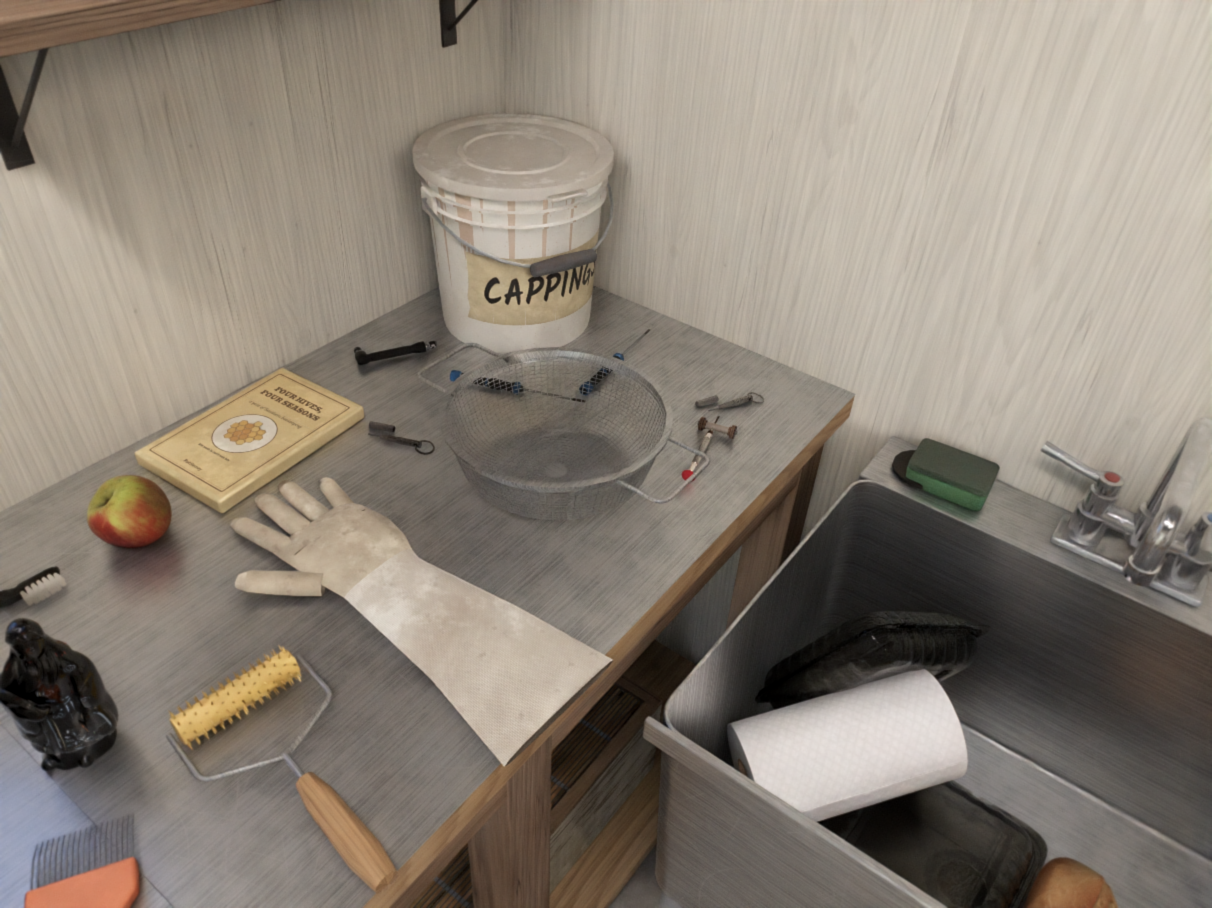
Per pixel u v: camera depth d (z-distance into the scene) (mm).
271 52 989
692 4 1070
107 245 930
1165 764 1052
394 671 822
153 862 679
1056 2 852
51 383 942
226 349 1100
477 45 1226
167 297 1009
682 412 1146
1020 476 1110
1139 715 1043
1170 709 1017
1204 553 892
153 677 805
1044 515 1082
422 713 790
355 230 1187
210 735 764
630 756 1371
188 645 834
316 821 693
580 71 1211
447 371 1191
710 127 1134
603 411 1140
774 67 1047
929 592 1142
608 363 1084
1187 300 907
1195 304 904
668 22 1100
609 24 1150
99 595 874
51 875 669
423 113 1199
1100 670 1047
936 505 1087
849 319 1148
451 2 1156
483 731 766
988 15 891
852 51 986
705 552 963
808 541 1039
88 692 698
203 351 1075
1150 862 1070
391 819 714
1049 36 868
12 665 671
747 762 978
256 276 1092
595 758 1344
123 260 951
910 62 955
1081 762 1121
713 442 1102
